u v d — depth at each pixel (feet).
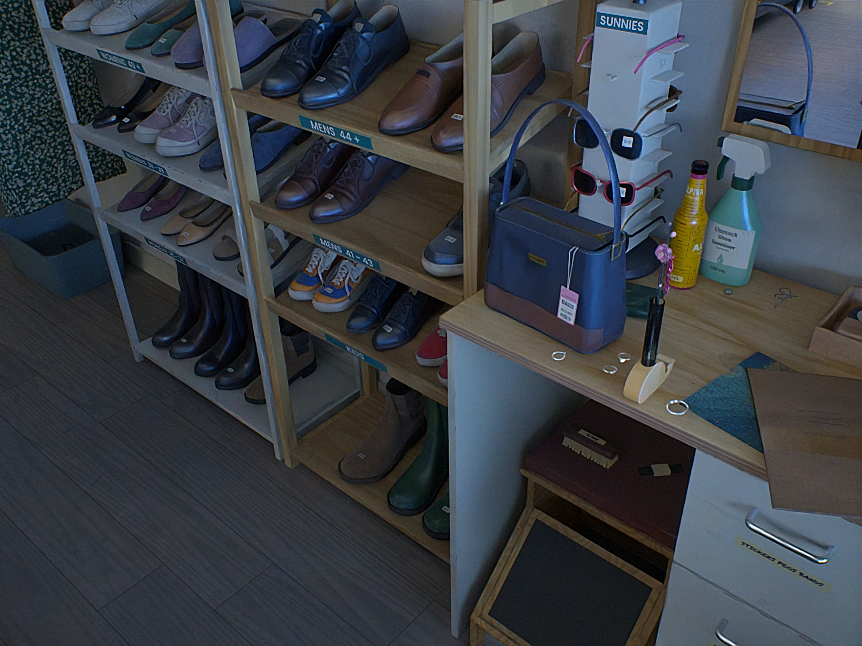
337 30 5.701
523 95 4.913
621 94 4.317
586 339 4.085
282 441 7.499
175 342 8.712
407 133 4.928
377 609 6.318
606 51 4.268
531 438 5.825
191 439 8.002
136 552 6.845
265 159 6.491
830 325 4.269
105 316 9.894
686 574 4.105
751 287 4.679
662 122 4.548
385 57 5.547
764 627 3.907
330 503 7.251
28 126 8.591
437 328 5.837
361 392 8.302
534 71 4.959
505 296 4.392
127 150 7.016
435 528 6.514
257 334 6.916
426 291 5.165
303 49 5.587
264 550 6.827
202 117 6.904
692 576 4.083
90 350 9.305
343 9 5.923
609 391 3.919
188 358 8.742
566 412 6.137
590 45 4.812
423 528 6.620
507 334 4.339
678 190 5.020
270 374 7.077
